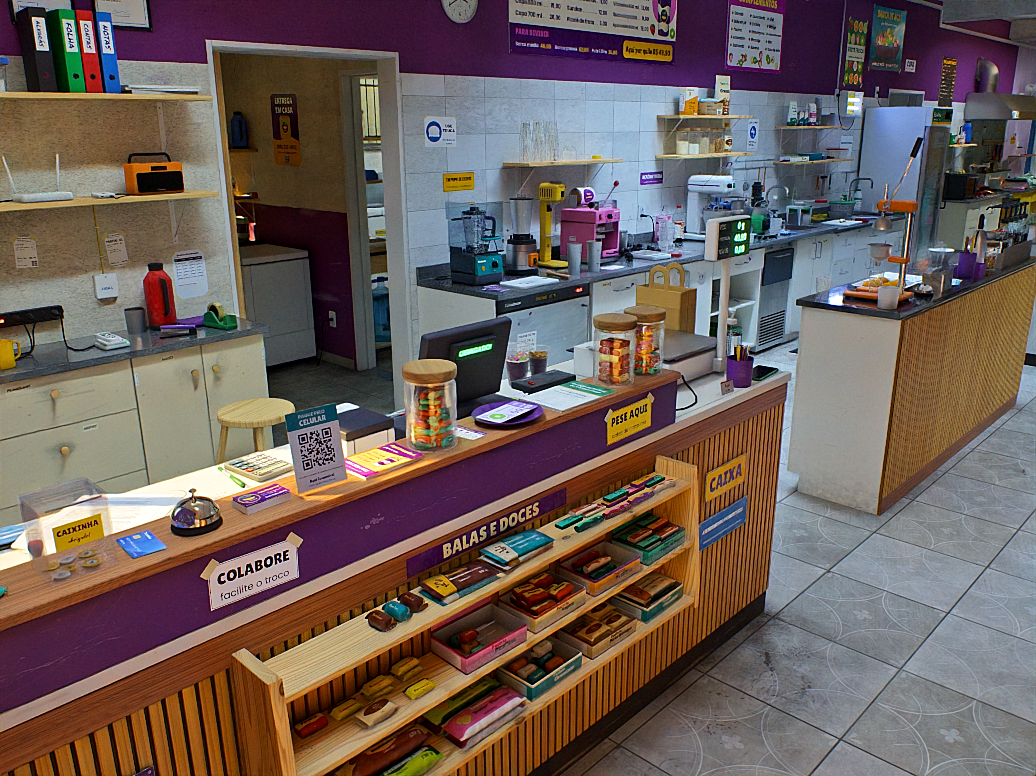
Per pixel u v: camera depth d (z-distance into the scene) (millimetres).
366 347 6276
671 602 2310
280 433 4999
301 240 6439
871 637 2957
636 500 2136
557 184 5005
